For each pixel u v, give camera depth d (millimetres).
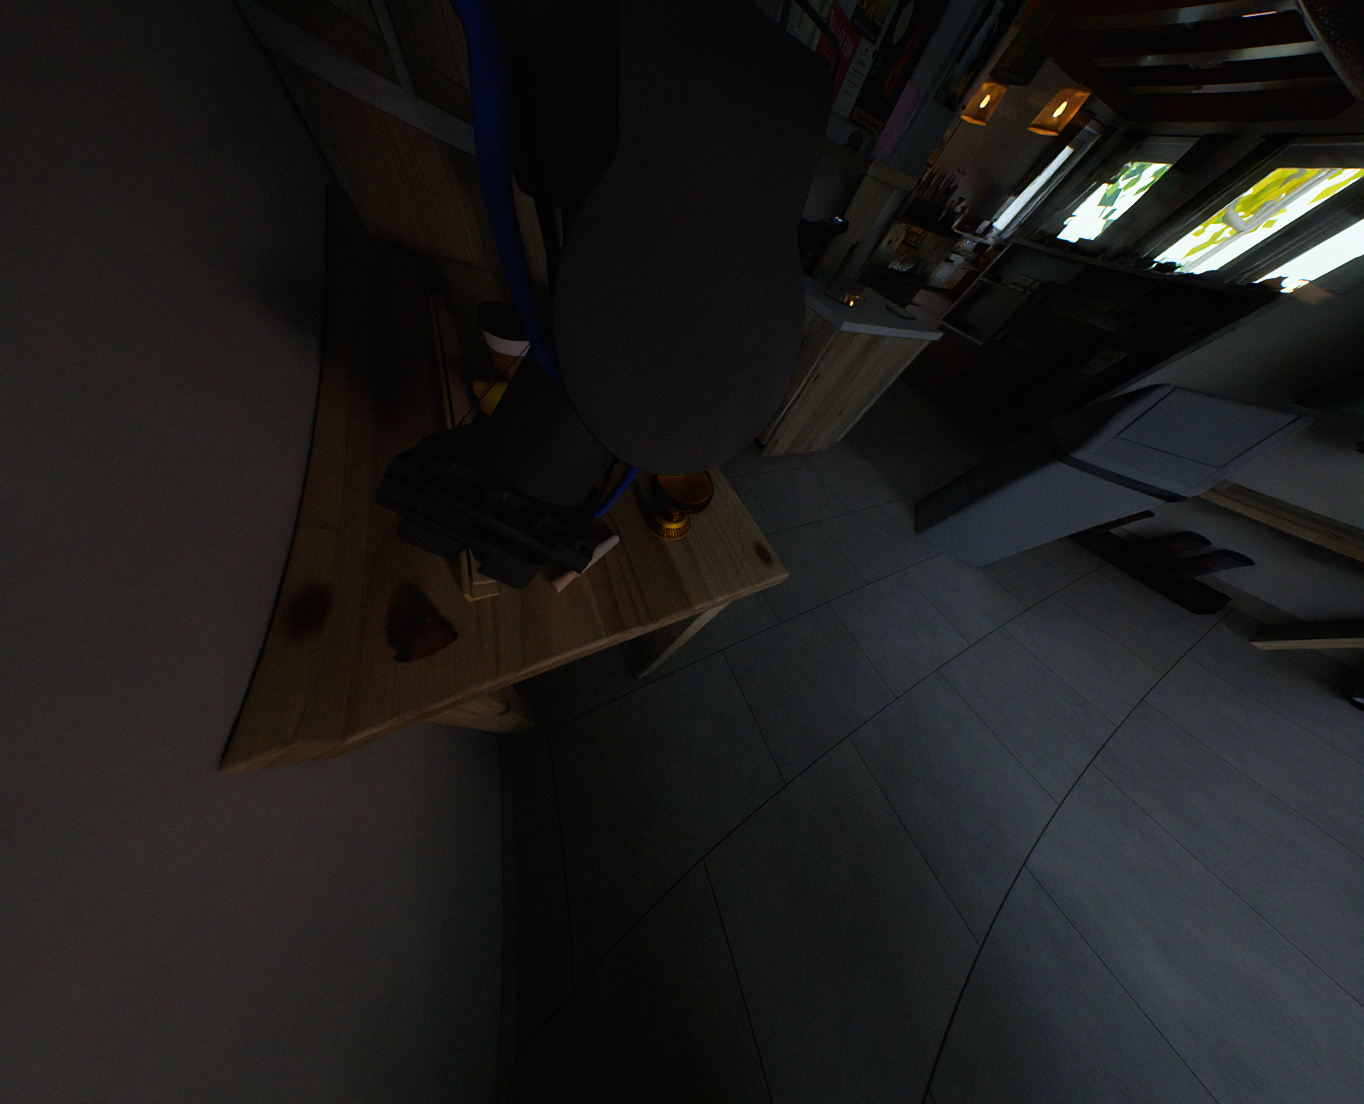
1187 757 1394
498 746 723
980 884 928
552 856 710
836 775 960
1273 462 2032
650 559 361
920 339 1580
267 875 194
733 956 715
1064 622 1706
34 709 134
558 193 111
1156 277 4130
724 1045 664
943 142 6349
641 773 826
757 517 1547
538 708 845
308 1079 224
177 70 320
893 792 983
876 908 828
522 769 770
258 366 257
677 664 1013
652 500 417
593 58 64
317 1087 230
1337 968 1113
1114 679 1548
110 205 211
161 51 312
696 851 777
